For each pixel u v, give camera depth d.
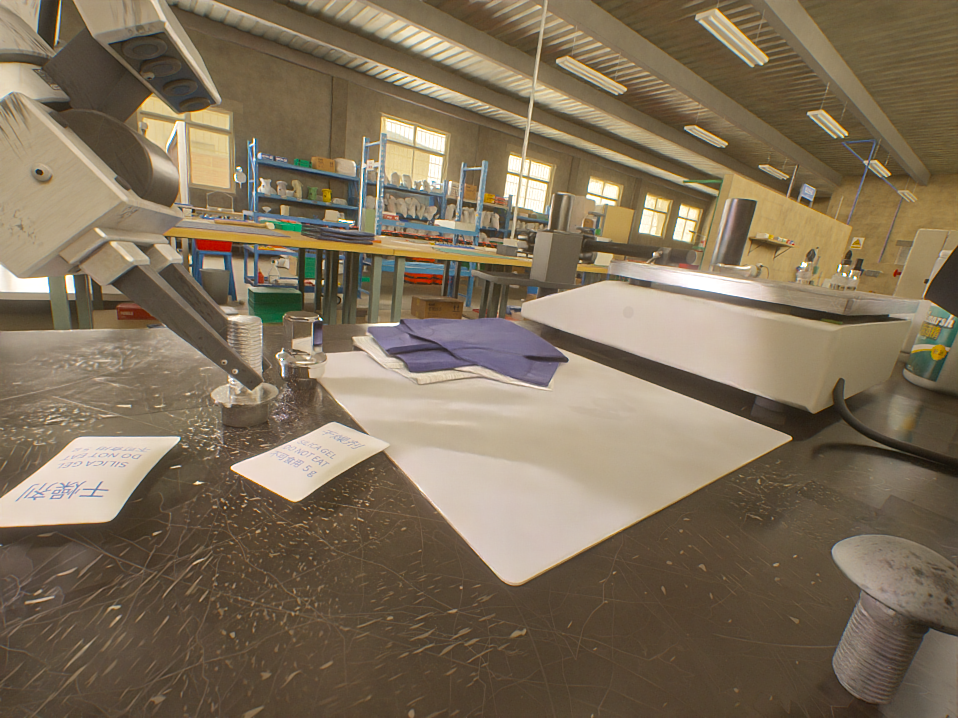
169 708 0.097
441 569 0.147
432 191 9.788
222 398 0.218
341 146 8.867
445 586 0.140
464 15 5.880
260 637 0.115
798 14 4.711
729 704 0.114
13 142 0.154
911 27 4.862
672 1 4.941
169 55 0.174
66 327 1.460
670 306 0.413
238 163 7.959
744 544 0.182
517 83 8.179
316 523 0.161
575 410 0.303
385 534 0.160
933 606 0.102
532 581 0.147
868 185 11.500
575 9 5.038
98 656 0.105
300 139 8.455
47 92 0.168
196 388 0.262
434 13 5.791
